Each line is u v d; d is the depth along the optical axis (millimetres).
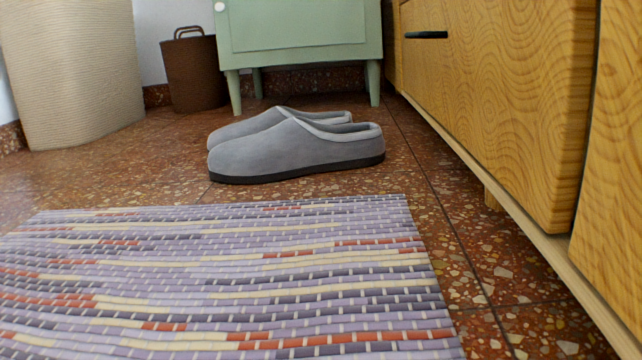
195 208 448
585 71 188
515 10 247
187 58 1123
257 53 976
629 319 143
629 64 137
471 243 354
